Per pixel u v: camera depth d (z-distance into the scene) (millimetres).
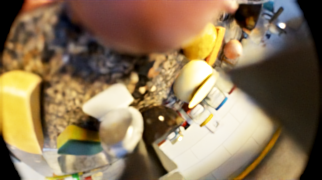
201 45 93
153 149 94
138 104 152
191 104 173
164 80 151
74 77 52
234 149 249
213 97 286
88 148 88
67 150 56
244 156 205
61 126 62
